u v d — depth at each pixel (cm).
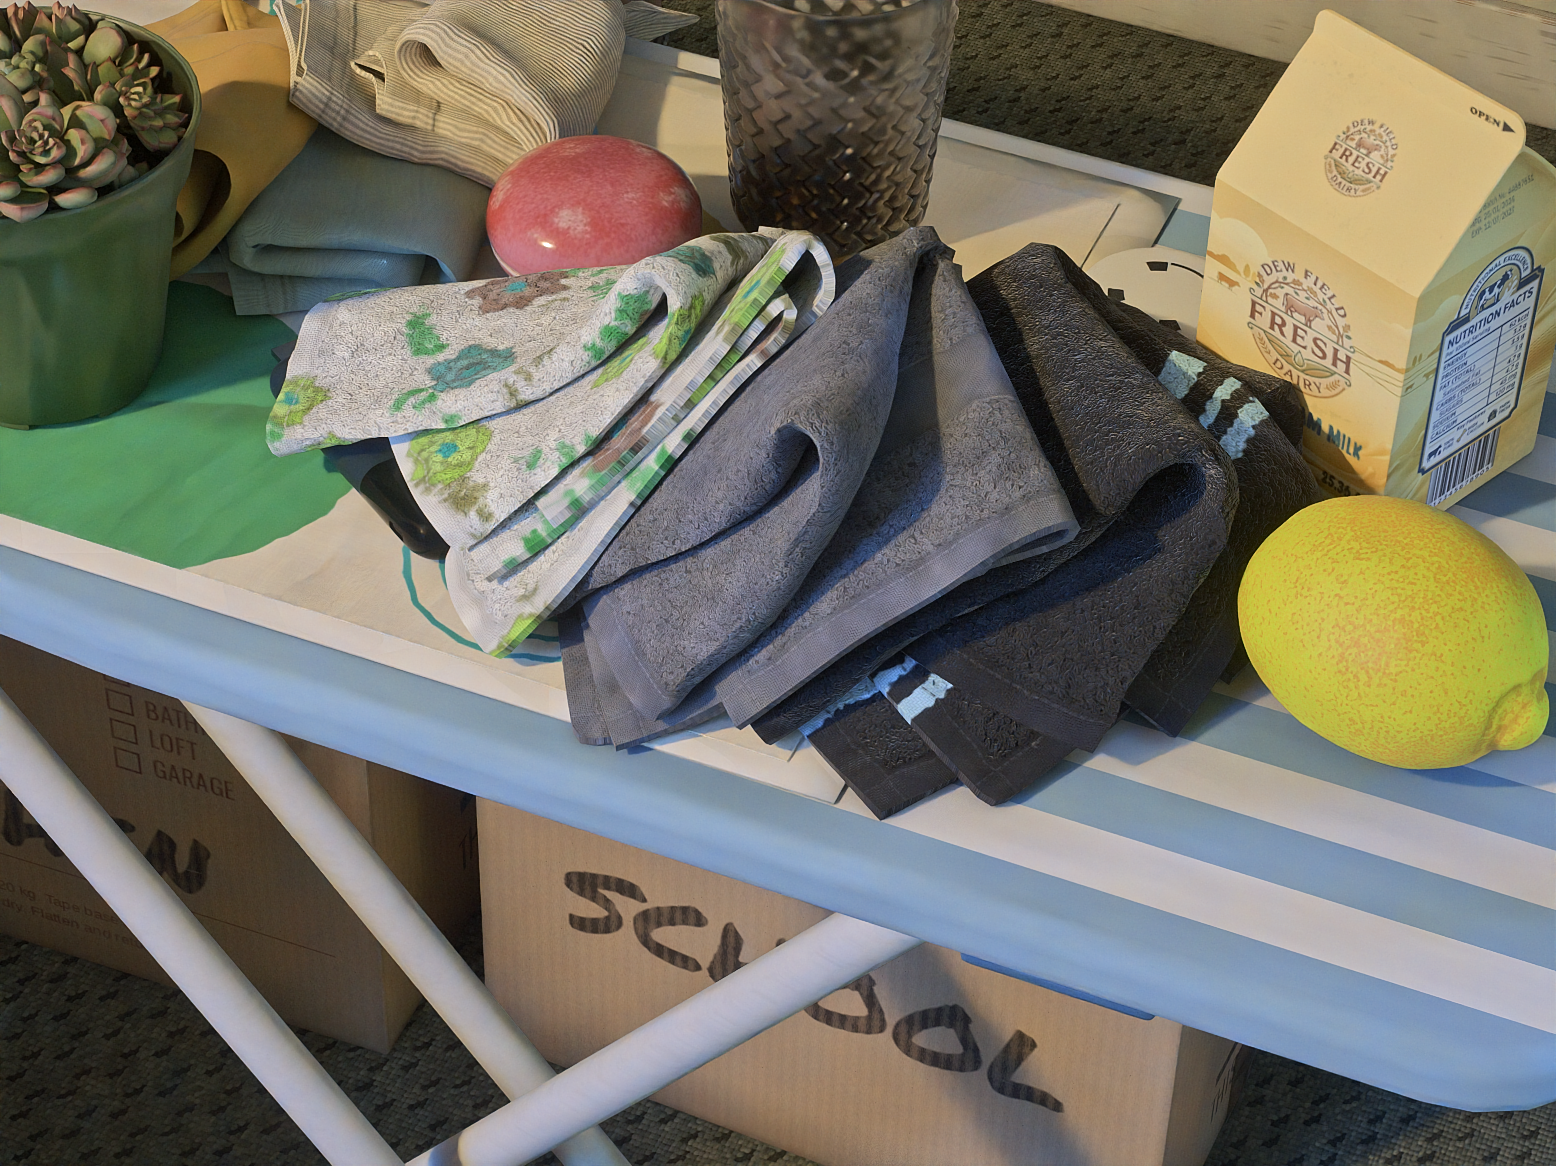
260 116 122.4
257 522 114.3
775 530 105.2
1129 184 128.5
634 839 107.1
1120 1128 190.8
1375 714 103.9
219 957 143.1
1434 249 107.7
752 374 109.0
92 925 211.3
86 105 109.5
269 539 113.7
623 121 130.5
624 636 108.1
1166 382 111.7
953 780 106.7
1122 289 123.2
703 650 105.7
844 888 104.8
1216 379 111.4
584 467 109.1
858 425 104.0
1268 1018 101.3
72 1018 210.6
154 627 111.0
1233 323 114.2
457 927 214.6
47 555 113.1
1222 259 113.2
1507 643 103.5
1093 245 125.9
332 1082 146.2
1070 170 129.1
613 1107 144.6
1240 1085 207.4
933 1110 196.6
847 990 193.6
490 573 109.3
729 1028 138.3
